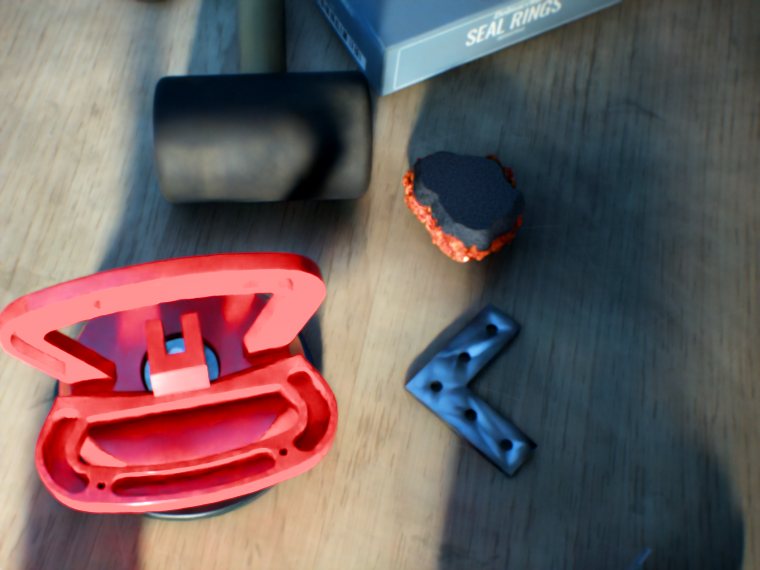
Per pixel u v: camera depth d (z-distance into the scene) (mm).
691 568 363
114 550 368
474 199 405
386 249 430
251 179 404
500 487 379
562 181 447
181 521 374
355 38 467
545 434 389
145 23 495
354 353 407
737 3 498
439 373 397
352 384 400
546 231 434
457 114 466
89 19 497
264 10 448
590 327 411
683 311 414
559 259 427
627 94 471
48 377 403
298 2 501
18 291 422
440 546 368
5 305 419
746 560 365
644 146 456
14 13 499
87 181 449
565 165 451
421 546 368
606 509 374
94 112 468
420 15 449
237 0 502
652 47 485
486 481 380
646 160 452
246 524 373
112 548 369
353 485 380
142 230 436
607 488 378
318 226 436
